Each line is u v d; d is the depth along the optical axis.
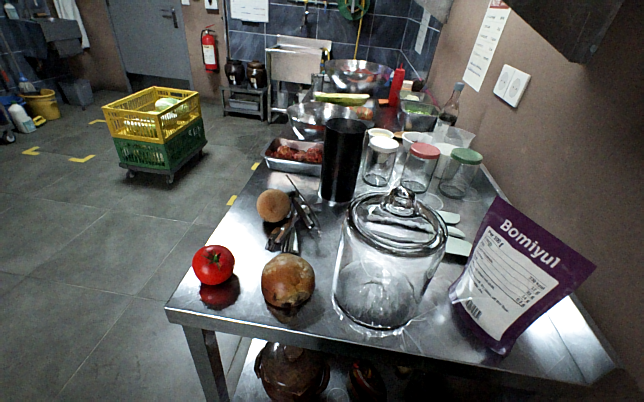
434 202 0.822
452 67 1.426
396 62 3.364
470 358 0.462
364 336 0.477
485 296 0.459
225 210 2.107
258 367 0.926
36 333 1.288
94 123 3.133
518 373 0.450
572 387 0.450
